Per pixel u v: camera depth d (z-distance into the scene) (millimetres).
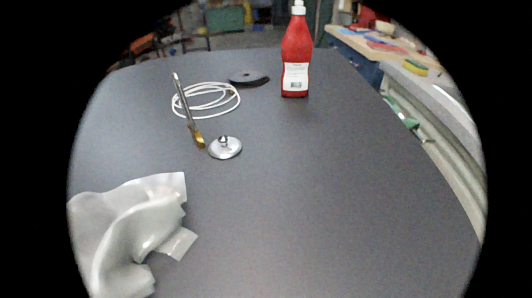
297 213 274
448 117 435
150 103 512
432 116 532
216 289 210
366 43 874
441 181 312
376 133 399
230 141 368
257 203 285
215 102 490
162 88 581
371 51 772
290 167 333
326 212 274
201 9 6356
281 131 402
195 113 458
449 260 223
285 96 497
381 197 291
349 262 229
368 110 464
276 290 210
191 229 258
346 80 591
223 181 314
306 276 219
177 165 340
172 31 5120
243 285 214
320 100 493
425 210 274
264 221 266
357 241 246
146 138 398
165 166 339
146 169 335
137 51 1798
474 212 408
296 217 269
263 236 252
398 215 270
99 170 338
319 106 471
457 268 215
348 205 282
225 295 207
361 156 351
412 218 266
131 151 371
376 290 207
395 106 618
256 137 389
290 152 358
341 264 227
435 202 283
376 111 462
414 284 208
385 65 678
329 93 522
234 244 245
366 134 396
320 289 210
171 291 207
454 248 233
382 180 313
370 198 289
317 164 337
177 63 764
